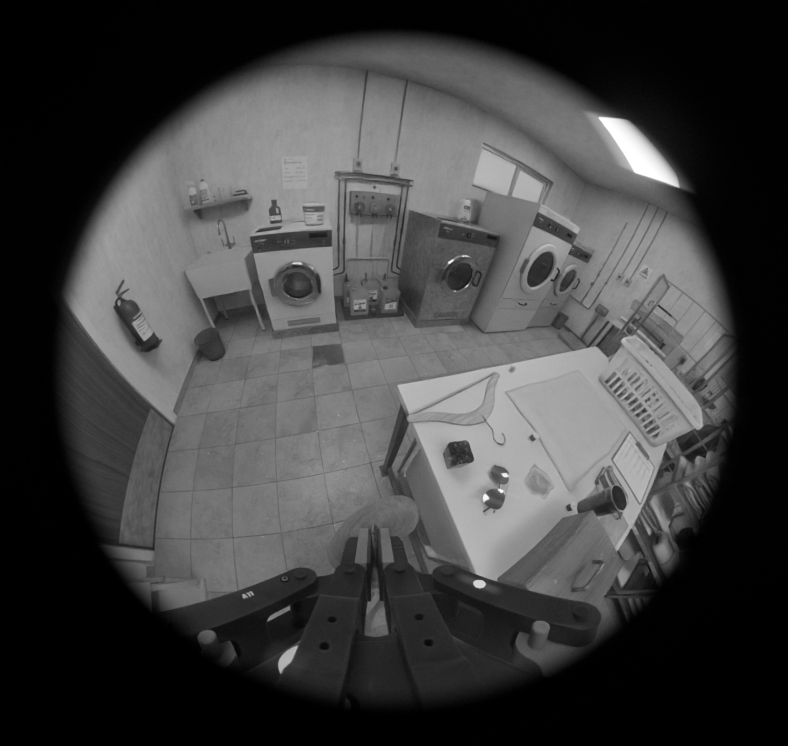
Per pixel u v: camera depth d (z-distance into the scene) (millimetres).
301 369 1819
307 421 1477
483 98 1035
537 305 2550
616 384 747
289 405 1544
